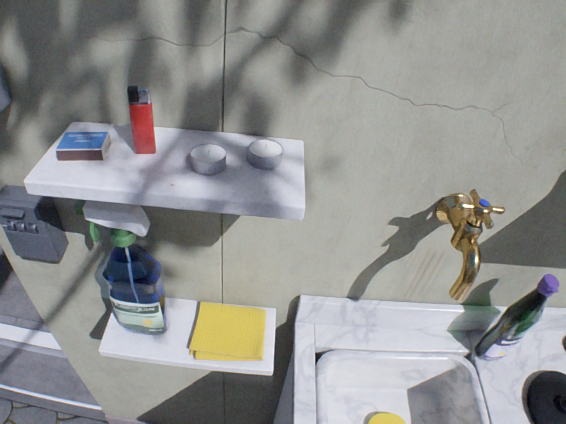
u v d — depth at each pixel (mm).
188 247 618
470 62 399
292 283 670
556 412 587
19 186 539
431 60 402
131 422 1226
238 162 427
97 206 475
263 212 388
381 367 701
